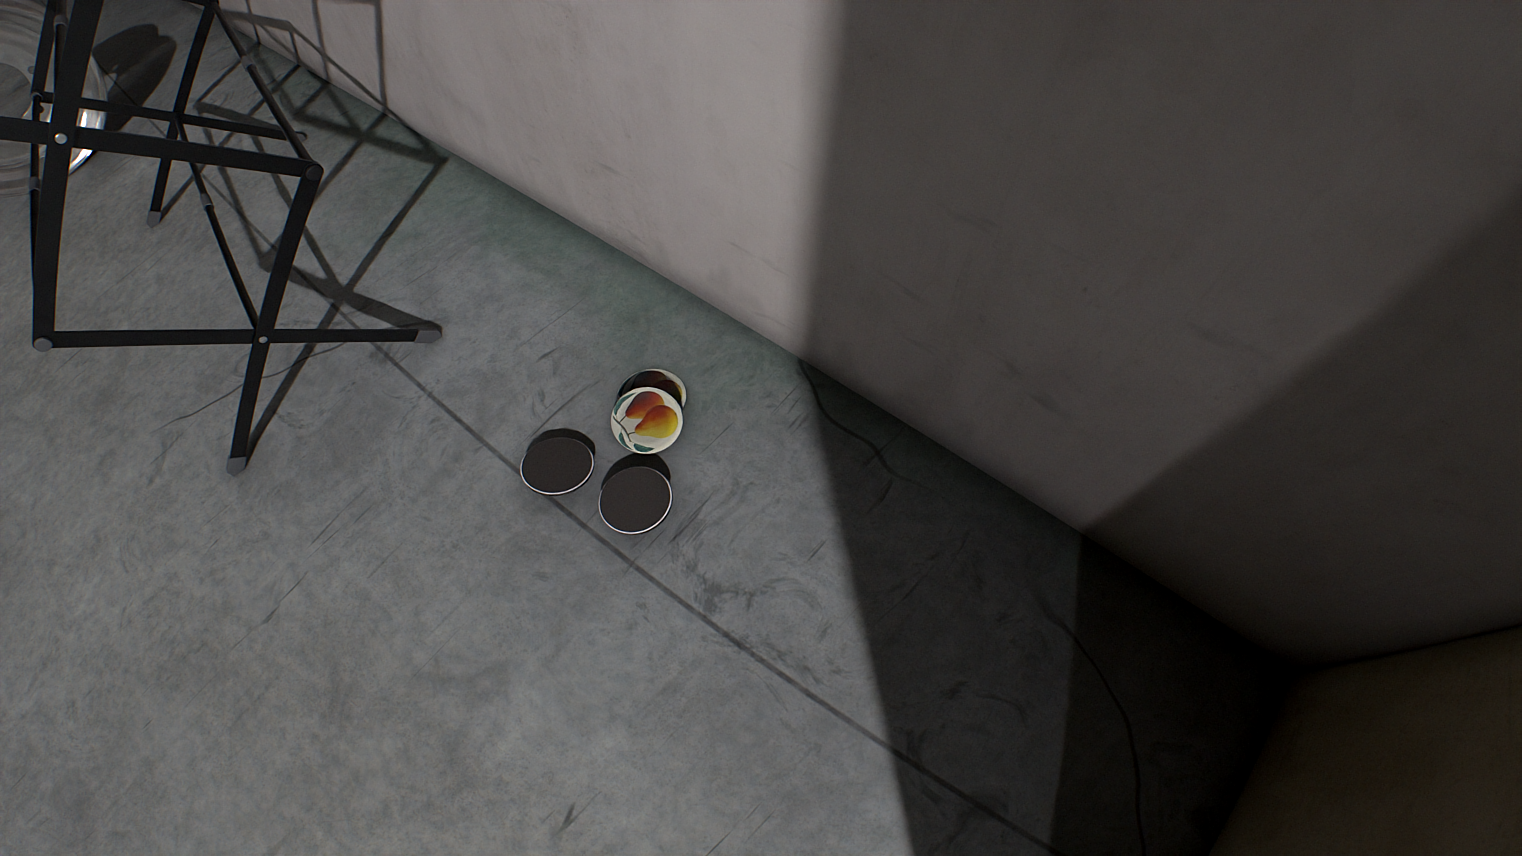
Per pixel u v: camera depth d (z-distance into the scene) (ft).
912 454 2.746
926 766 2.128
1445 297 1.018
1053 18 1.162
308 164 1.916
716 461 2.703
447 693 2.183
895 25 1.399
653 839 1.974
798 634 2.363
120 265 3.203
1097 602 2.439
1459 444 1.192
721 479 2.664
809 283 2.467
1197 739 2.157
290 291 3.100
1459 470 1.232
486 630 2.312
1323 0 0.821
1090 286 1.647
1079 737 2.176
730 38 1.730
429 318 3.024
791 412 2.828
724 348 2.980
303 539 2.440
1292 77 0.951
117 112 2.753
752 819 2.024
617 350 2.958
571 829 1.974
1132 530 2.339
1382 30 0.791
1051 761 2.133
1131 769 2.110
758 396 2.862
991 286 1.887
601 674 2.258
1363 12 0.792
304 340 2.414
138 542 2.365
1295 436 1.530
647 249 3.067
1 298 3.068
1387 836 1.297
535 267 3.196
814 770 2.116
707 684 2.259
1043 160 1.449
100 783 1.834
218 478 2.550
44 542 2.314
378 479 2.596
